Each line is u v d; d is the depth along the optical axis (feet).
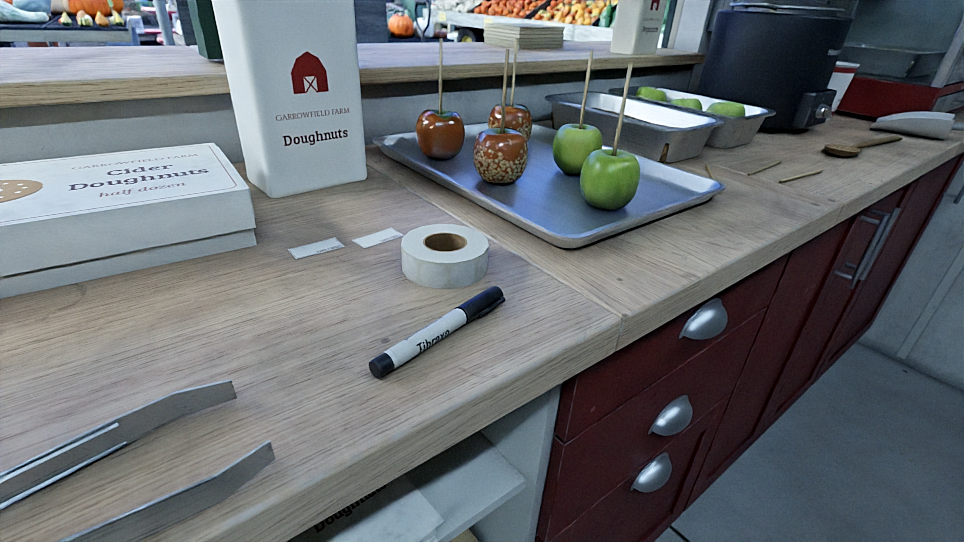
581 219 1.967
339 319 1.302
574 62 3.381
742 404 3.518
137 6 30.648
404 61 2.785
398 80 2.630
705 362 2.457
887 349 6.120
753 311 2.601
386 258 1.609
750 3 3.228
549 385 1.272
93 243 1.362
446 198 2.104
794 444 4.805
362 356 1.176
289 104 1.890
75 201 1.384
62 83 1.810
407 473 1.993
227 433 0.956
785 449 4.744
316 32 1.849
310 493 0.885
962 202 5.200
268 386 1.073
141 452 0.908
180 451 0.914
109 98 1.913
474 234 1.592
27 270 1.302
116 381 1.062
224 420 0.984
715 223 2.015
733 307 2.361
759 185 2.482
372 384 1.095
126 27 14.499
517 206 2.053
